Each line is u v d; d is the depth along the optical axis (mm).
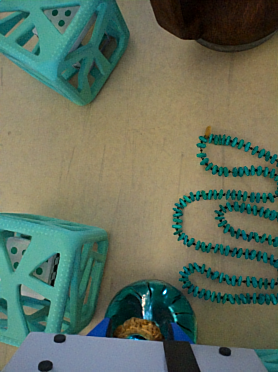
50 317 240
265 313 295
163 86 336
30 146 358
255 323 295
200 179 319
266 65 318
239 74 322
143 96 339
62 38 262
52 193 347
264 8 244
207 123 323
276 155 299
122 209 331
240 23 256
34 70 286
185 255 314
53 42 264
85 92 325
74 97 314
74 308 270
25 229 251
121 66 348
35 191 351
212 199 314
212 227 312
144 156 332
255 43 306
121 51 340
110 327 228
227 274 301
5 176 360
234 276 297
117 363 148
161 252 318
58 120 355
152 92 338
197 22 257
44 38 266
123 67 347
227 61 326
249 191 309
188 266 312
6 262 252
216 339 300
